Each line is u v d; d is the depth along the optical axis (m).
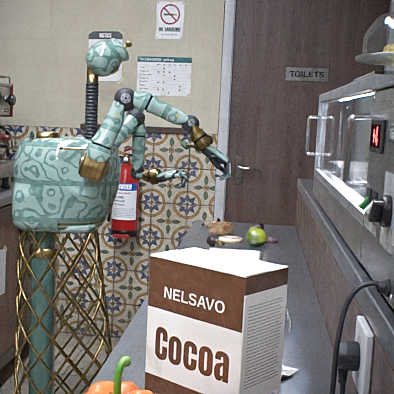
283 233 2.426
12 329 3.341
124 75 3.843
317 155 1.884
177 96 3.810
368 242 0.949
